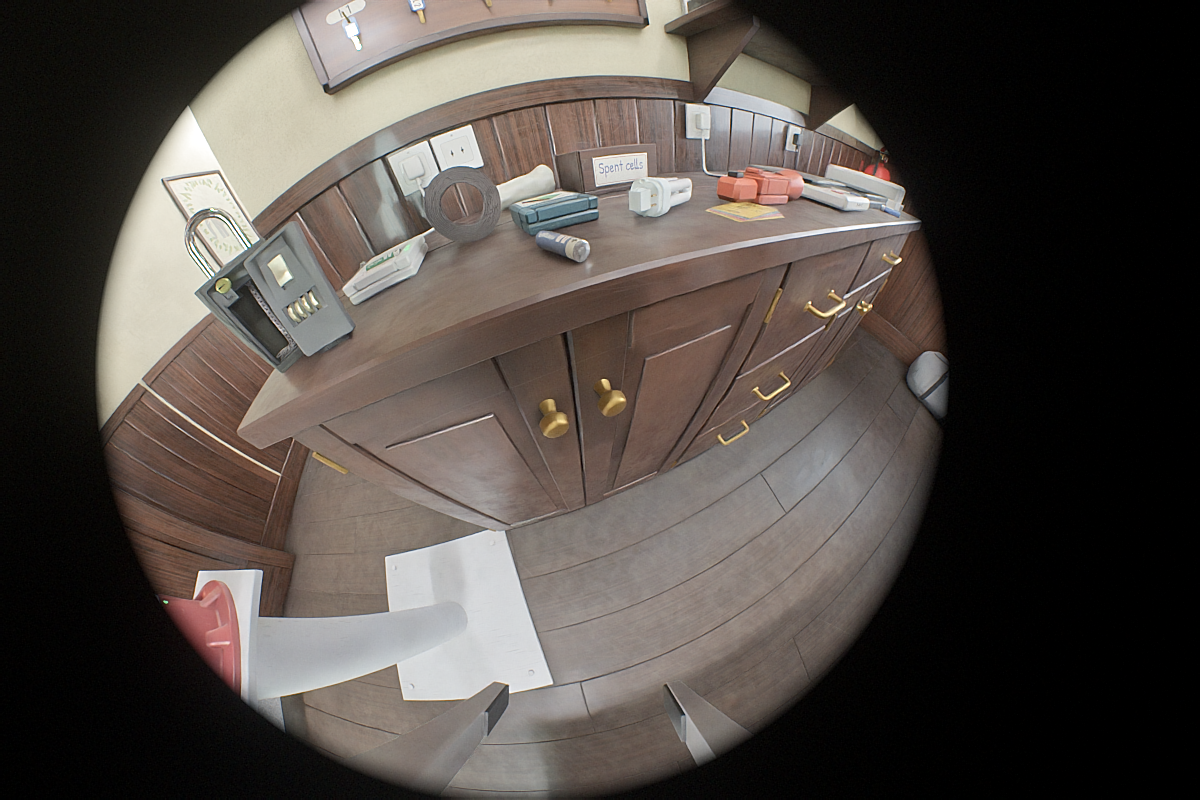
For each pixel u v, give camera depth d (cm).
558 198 20.7
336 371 13.2
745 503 54.8
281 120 19.6
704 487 63.5
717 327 21.7
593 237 16.8
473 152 34.9
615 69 26.4
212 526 48.1
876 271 22.4
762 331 24.4
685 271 12.9
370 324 16.6
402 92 24.7
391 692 36.5
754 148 37.2
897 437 34.5
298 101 18.7
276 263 11.2
